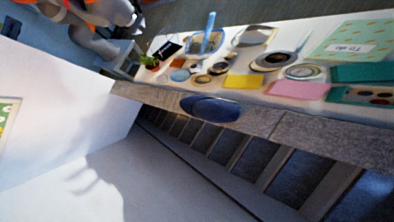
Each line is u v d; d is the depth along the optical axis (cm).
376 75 34.2
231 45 57.5
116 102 111.3
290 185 115.8
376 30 36.0
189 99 57.8
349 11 77.6
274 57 45.6
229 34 58.8
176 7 153.7
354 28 38.2
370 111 34.8
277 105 45.4
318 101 40.3
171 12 156.7
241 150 153.0
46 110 59.8
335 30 40.3
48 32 127.8
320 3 85.2
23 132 55.6
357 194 88.7
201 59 64.2
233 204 96.6
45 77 52.4
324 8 83.7
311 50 43.1
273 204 110.8
